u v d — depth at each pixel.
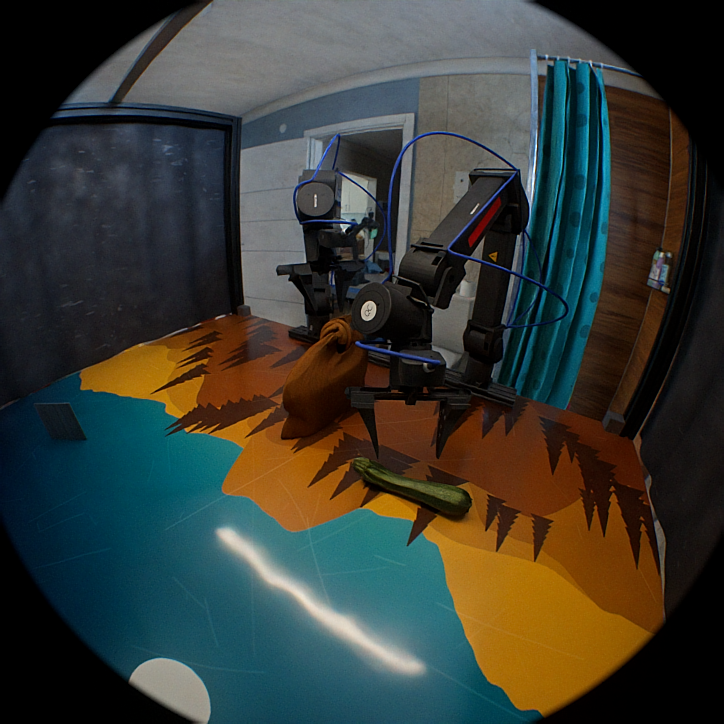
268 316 2.967
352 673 0.176
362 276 2.236
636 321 1.361
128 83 0.346
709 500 0.189
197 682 0.140
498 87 1.252
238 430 0.489
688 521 0.216
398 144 3.562
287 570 0.275
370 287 0.338
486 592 0.251
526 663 0.167
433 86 1.451
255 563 0.277
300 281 0.528
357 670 0.179
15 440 0.333
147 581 0.221
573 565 0.262
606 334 1.509
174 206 0.740
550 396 1.123
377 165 4.413
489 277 0.510
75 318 0.571
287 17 0.850
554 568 0.264
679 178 0.809
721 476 0.183
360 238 5.805
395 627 0.222
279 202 2.398
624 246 1.261
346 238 0.431
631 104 0.846
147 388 0.576
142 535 0.273
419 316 0.360
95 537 0.245
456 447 0.480
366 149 3.930
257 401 0.573
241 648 0.185
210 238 0.904
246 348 0.796
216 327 0.939
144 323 0.785
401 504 0.373
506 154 1.443
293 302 2.789
